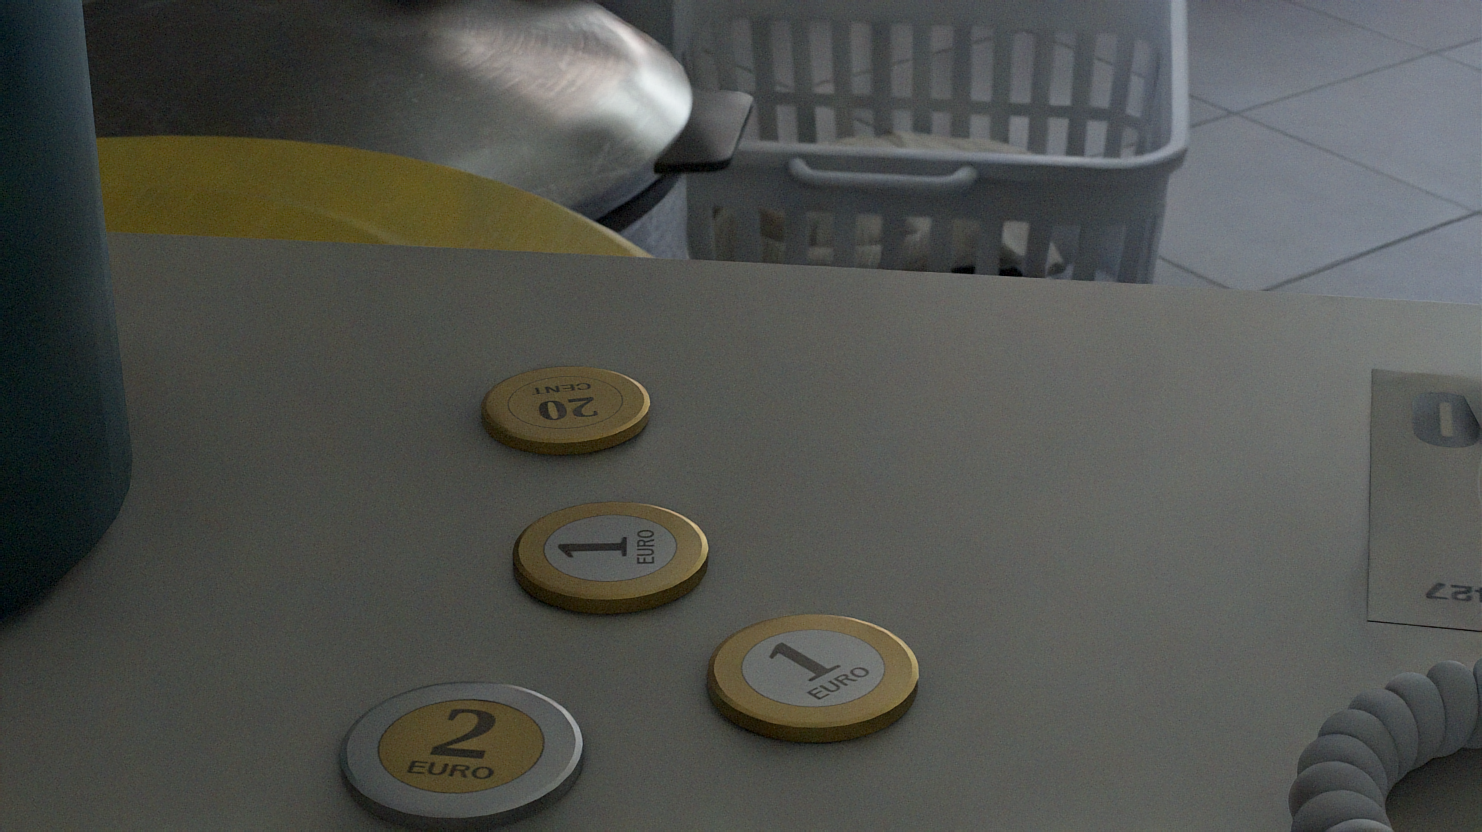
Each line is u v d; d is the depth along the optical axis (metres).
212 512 0.333
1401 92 2.608
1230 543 0.325
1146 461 0.344
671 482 0.340
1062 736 0.288
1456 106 2.575
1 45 0.286
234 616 0.311
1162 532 0.327
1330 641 0.305
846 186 1.767
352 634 0.308
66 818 0.275
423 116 0.902
